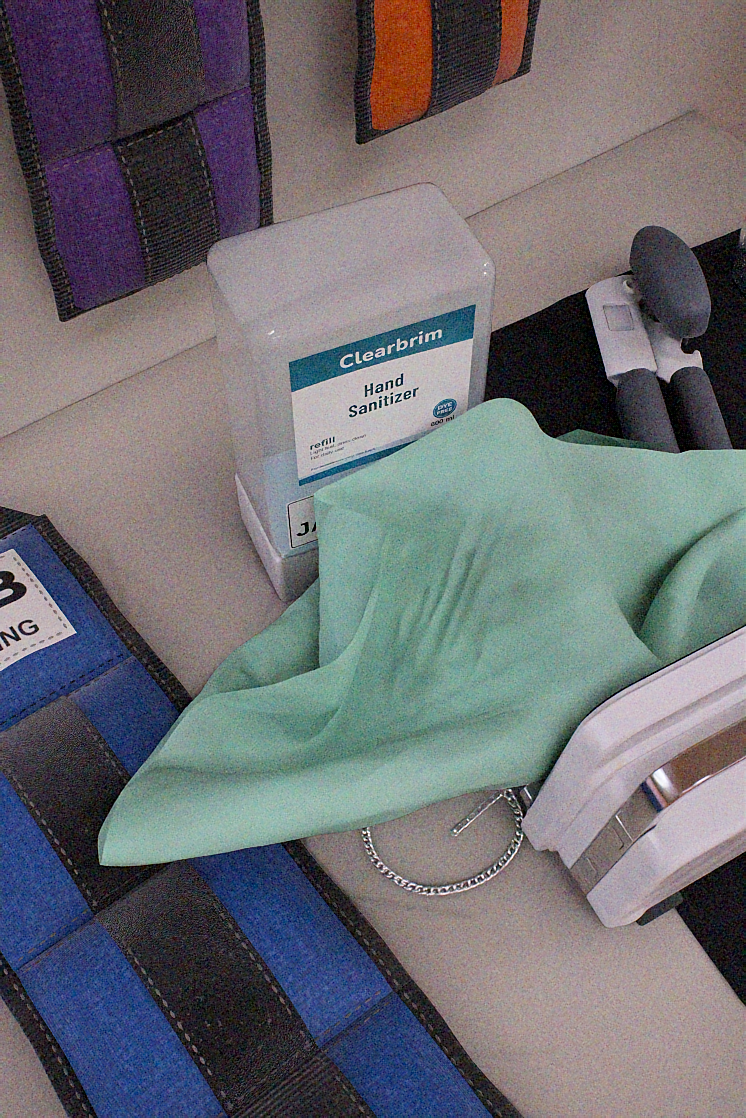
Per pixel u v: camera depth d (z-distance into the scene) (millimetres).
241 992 439
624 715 396
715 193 751
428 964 477
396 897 492
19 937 463
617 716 397
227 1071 430
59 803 478
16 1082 450
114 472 617
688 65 767
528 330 678
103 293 548
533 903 492
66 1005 444
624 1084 453
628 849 420
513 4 571
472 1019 465
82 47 455
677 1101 449
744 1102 450
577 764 417
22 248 561
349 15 583
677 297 616
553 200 745
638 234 647
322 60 591
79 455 623
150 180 516
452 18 551
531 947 481
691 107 799
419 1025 450
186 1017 434
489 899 492
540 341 673
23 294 578
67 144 485
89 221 516
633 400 609
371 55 549
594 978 475
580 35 689
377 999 456
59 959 456
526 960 478
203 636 562
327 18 576
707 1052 460
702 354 669
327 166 640
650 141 780
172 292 635
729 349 672
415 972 475
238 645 559
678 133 785
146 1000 438
